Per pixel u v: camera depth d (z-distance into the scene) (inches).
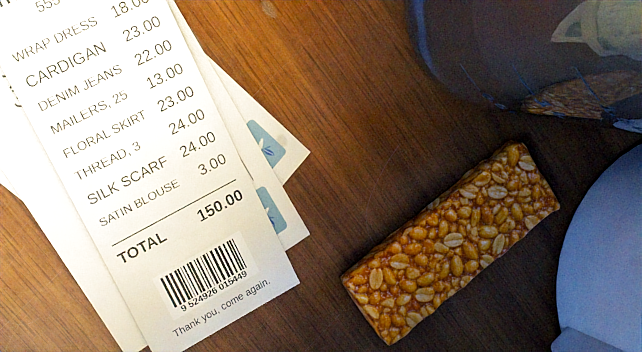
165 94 18.47
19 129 17.78
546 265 21.68
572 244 21.16
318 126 19.68
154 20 18.24
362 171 20.07
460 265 20.35
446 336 21.03
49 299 18.27
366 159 20.08
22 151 17.83
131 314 18.73
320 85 19.62
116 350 18.76
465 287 21.07
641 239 19.27
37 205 17.99
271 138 19.37
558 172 21.57
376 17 19.88
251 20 19.05
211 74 18.82
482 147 20.92
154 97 18.41
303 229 19.69
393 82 20.13
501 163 20.43
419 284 20.08
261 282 19.44
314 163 19.72
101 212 18.31
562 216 21.70
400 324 20.01
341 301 20.17
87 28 17.91
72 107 17.94
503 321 21.45
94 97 18.05
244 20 19.01
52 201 18.07
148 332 18.80
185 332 19.02
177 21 18.52
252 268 19.36
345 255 20.11
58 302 18.33
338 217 19.99
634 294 19.05
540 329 21.77
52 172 18.03
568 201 21.72
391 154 20.25
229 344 19.48
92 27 17.94
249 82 19.15
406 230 19.97
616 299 19.53
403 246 19.90
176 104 18.56
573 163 21.68
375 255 19.83
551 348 21.19
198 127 18.75
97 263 18.43
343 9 19.64
